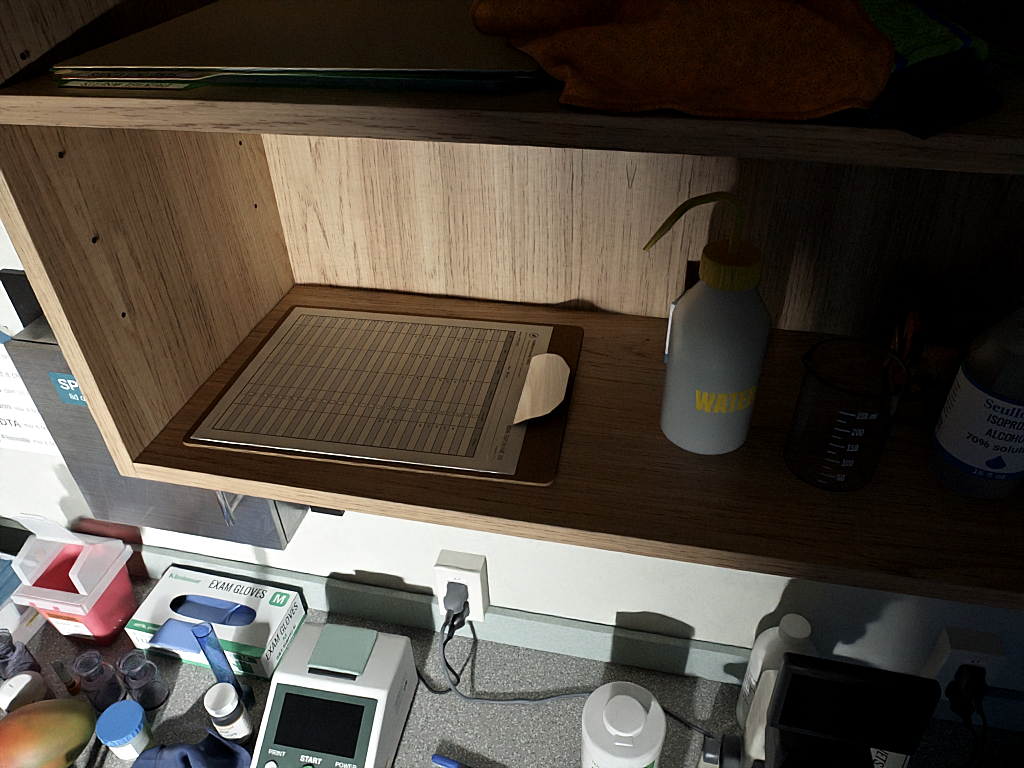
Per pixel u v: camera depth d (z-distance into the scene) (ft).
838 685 1.963
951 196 2.044
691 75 1.237
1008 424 1.627
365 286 2.669
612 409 2.093
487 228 2.422
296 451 1.966
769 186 2.141
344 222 2.527
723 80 1.229
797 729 2.083
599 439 1.991
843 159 1.150
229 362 2.330
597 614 3.628
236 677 3.731
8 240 3.002
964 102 1.169
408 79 1.335
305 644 3.378
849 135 1.127
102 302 1.793
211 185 2.167
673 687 3.634
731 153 1.183
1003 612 3.035
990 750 3.327
